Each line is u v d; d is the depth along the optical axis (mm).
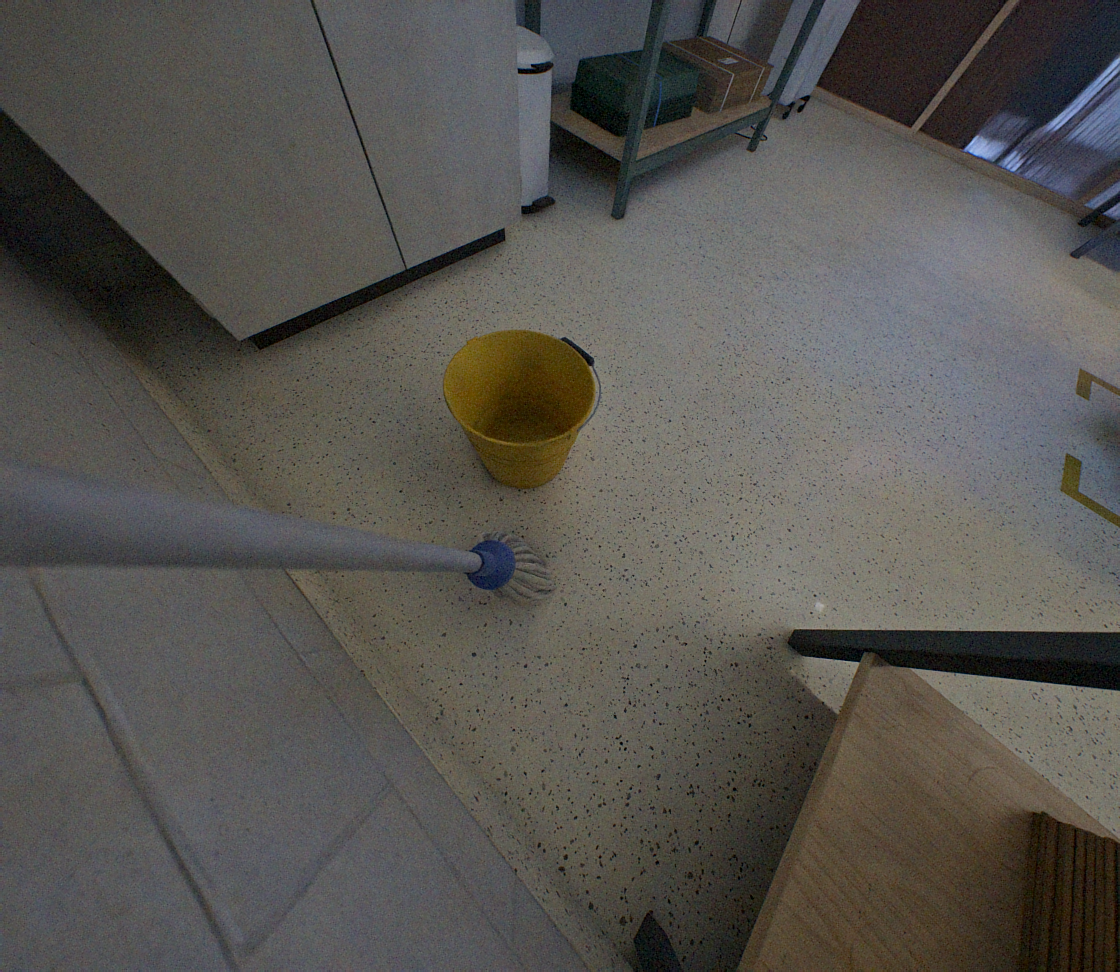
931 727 462
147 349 780
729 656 640
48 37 389
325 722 344
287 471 693
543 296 1029
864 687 474
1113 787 621
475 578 409
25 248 684
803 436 907
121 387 553
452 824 383
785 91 1828
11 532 62
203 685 266
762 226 1385
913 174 1843
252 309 699
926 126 2062
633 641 631
